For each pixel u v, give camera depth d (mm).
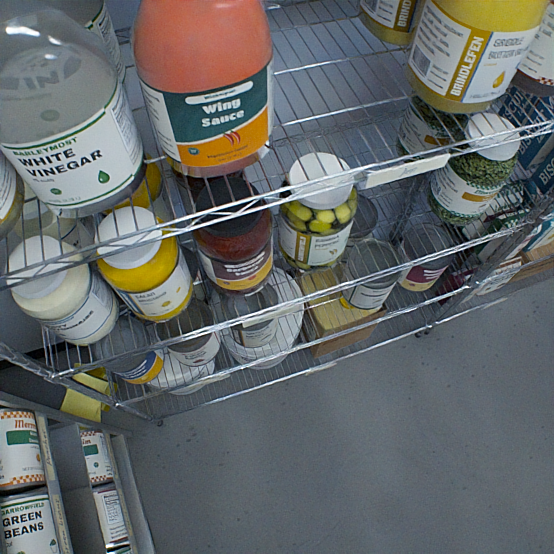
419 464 1690
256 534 1589
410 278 1324
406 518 1602
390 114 1206
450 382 1830
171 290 814
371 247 1263
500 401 1787
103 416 1785
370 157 1371
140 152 524
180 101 430
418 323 1946
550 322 1934
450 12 478
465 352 1885
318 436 1749
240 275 835
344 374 1856
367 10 653
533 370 1840
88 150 437
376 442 1733
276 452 1724
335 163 777
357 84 1058
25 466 872
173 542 1575
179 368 1357
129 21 720
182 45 379
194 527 1601
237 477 1684
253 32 398
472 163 831
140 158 526
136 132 509
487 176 828
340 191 751
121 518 1278
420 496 1636
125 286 739
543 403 1775
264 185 1324
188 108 439
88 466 1285
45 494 892
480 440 1721
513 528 1565
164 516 1617
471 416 1765
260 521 1611
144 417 1530
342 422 1771
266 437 1750
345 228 816
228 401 1814
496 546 1540
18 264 700
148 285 747
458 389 1816
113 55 551
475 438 1726
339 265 1433
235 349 1459
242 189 755
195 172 543
